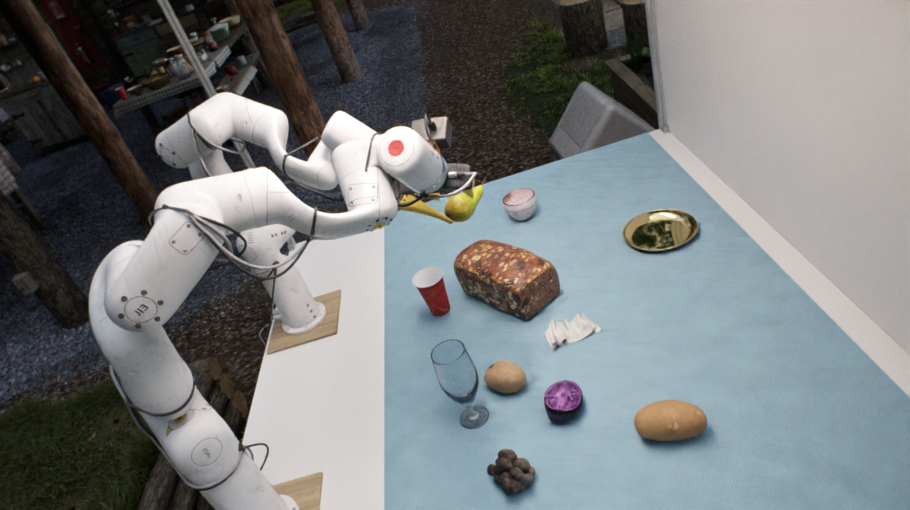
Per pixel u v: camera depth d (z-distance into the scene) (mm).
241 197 861
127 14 9679
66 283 3899
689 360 1198
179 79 5761
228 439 1008
